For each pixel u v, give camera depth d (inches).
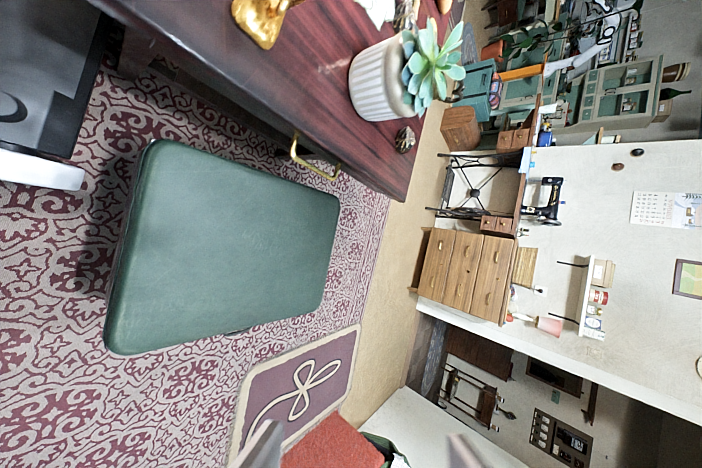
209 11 8.74
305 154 31.31
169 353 29.53
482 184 94.61
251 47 10.09
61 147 16.18
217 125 30.07
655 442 105.63
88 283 23.15
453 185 101.76
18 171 14.84
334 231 26.63
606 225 70.48
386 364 83.38
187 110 27.38
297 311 23.90
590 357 66.22
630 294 64.59
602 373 64.07
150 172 13.53
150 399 28.65
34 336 21.01
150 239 13.83
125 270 13.39
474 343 145.95
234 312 18.50
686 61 126.55
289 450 49.44
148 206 13.60
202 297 16.39
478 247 75.14
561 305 72.47
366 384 73.50
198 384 32.89
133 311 13.70
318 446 51.32
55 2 15.10
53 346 21.97
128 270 13.41
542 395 130.89
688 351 57.00
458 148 100.23
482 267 73.17
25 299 20.34
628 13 143.24
